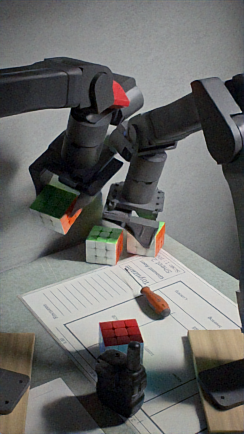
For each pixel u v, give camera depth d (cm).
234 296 104.1
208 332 93.9
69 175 90.3
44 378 86.9
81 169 90.7
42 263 111.9
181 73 113.3
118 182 111.2
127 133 98.5
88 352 91.6
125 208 106.7
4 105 68.5
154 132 92.5
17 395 81.0
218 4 110.2
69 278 108.0
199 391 84.4
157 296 99.9
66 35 95.1
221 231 146.5
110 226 122.8
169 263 112.4
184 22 107.6
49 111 100.4
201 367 87.3
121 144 105.3
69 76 74.2
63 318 98.4
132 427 79.5
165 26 105.6
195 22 109.1
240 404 81.0
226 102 74.2
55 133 103.3
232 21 114.3
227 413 80.0
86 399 83.6
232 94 79.6
